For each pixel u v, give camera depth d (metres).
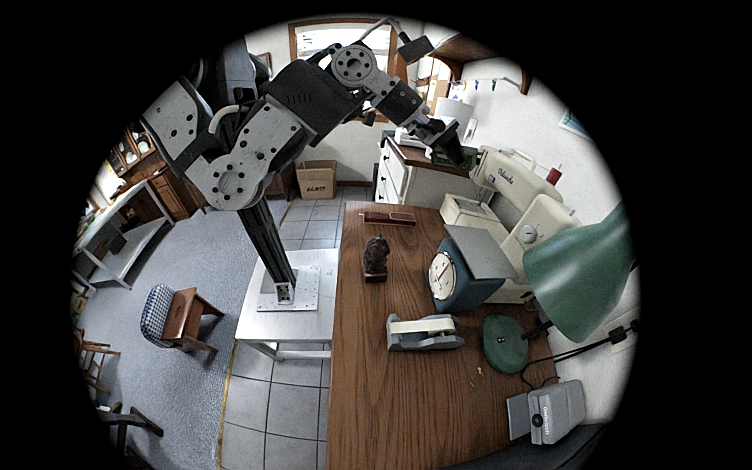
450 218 0.490
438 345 0.289
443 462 0.205
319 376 0.952
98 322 0.910
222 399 0.822
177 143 0.082
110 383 0.636
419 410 0.258
